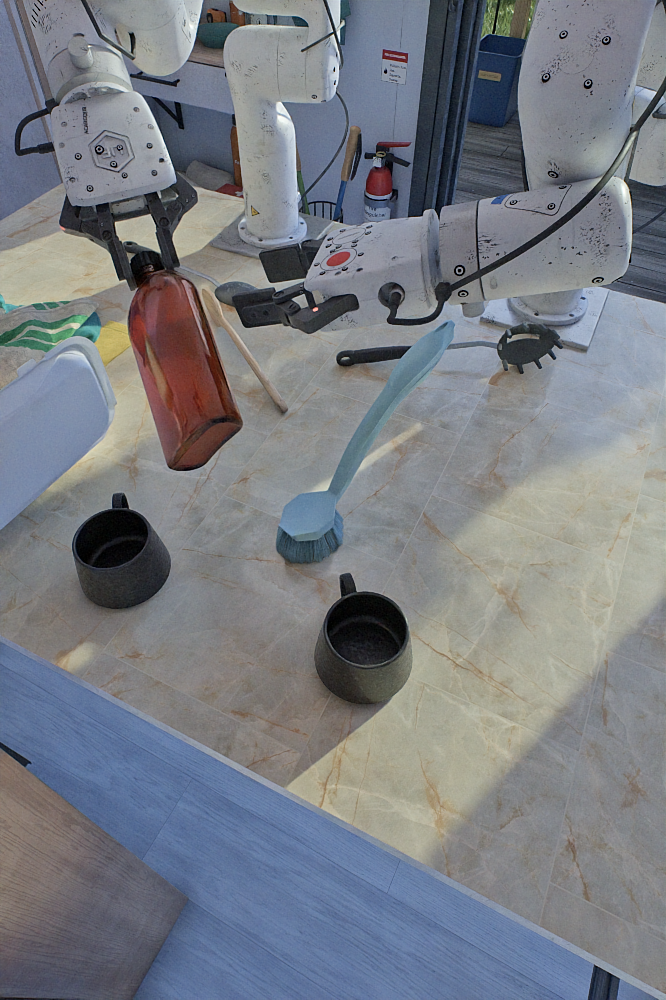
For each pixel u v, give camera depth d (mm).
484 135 3415
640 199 2962
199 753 1368
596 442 841
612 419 869
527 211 450
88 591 668
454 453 827
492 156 3251
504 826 548
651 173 778
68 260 1121
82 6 581
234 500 777
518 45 3411
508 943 1157
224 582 703
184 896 1165
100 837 736
